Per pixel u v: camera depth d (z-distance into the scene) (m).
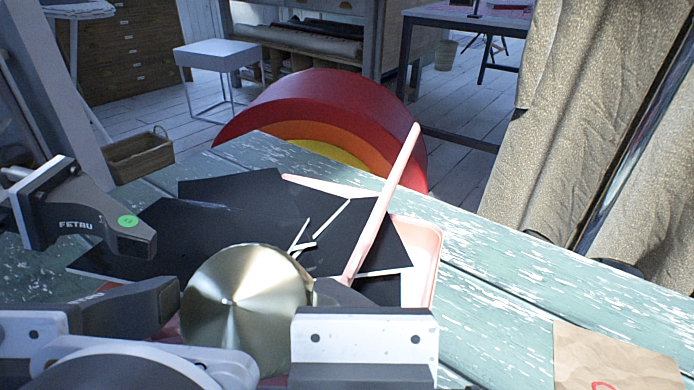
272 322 0.166
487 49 3.511
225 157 0.897
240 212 0.451
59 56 1.424
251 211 0.453
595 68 0.811
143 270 0.361
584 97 0.851
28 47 1.340
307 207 0.488
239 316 0.161
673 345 0.491
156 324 0.163
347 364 0.105
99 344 0.089
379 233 0.458
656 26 0.701
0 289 0.547
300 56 2.988
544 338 0.496
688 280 0.849
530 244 0.654
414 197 0.770
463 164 2.344
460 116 3.014
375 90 1.855
